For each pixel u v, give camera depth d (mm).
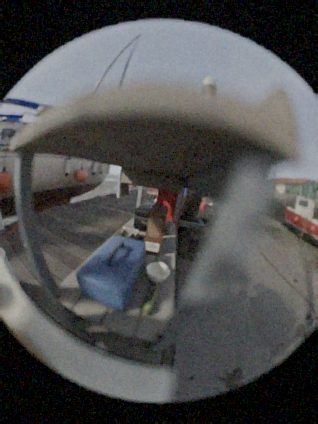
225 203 125
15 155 651
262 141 66
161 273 584
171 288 504
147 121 93
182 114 71
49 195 1944
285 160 71
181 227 2815
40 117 69
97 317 270
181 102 63
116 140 166
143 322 304
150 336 248
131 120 92
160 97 63
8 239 484
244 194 96
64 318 300
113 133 131
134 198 3902
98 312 293
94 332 311
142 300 408
